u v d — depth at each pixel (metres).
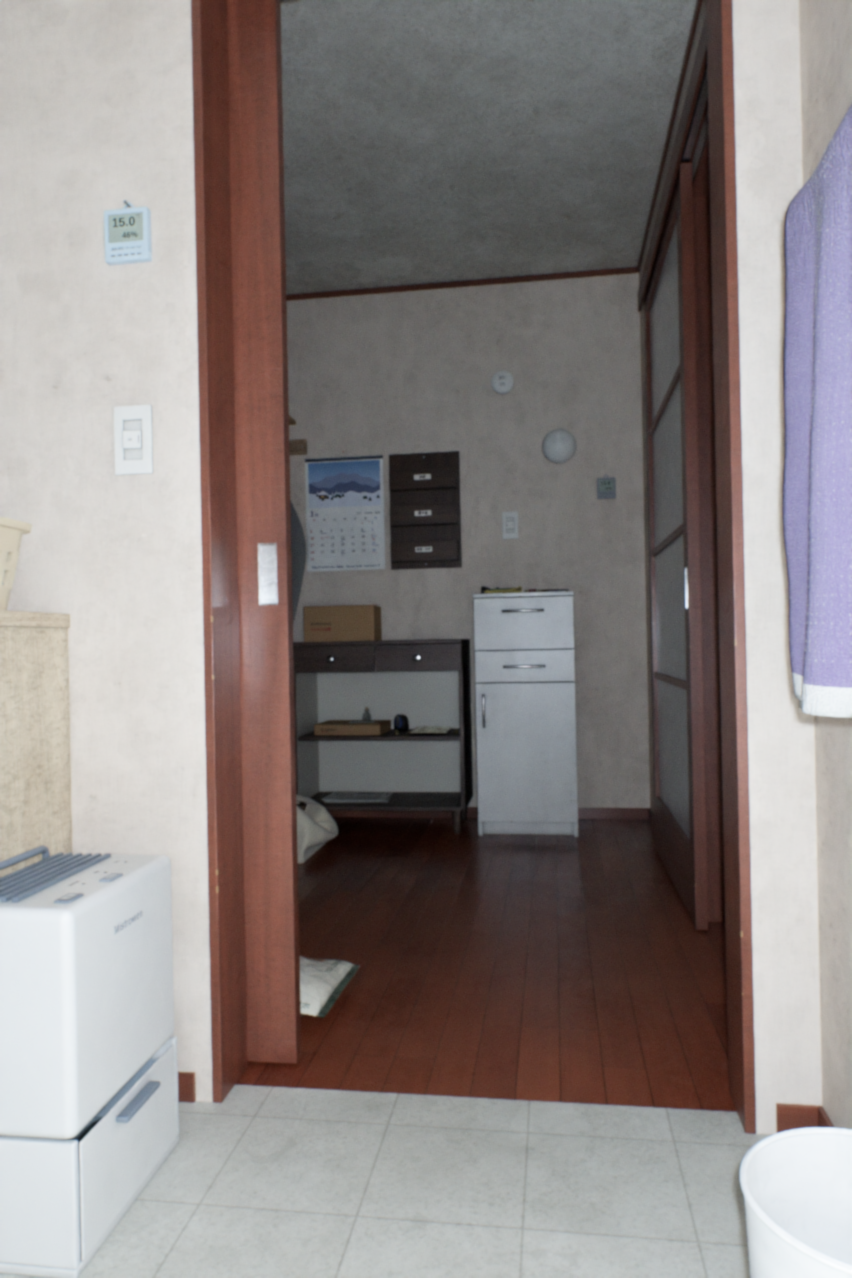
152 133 1.505
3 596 1.423
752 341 1.364
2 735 1.336
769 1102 1.361
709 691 2.379
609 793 3.770
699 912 2.295
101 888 1.176
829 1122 1.301
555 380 3.801
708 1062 1.594
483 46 2.340
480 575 3.849
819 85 1.261
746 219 1.365
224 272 1.575
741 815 1.363
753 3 1.363
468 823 3.738
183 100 1.497
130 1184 1.209
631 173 2.994
